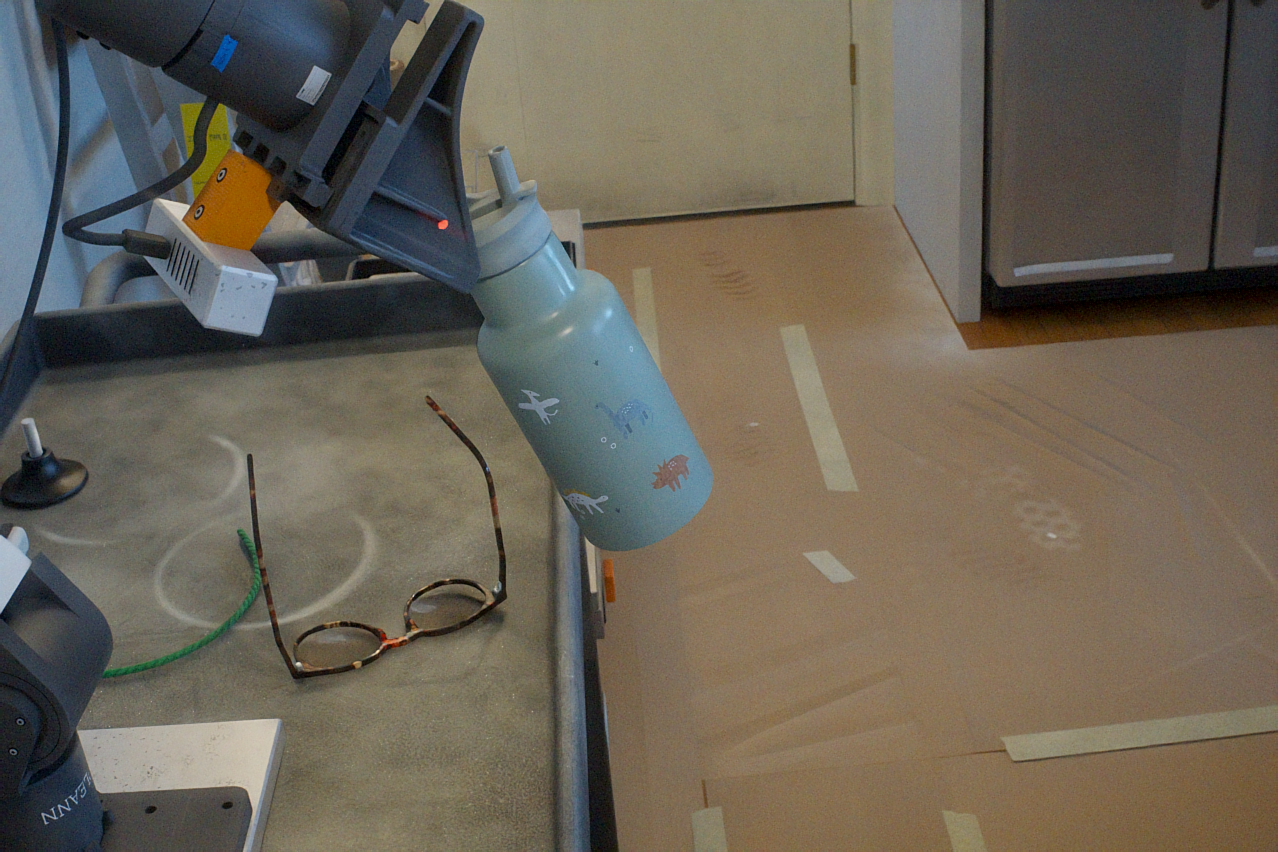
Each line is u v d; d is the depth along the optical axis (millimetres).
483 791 845
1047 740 2023
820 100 3561
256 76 594
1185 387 2805
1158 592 2282
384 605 1004
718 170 3632
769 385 2937
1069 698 2095
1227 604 2241
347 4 621
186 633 994
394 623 986
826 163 3633
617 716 2143
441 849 809
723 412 2861
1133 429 2692
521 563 1034
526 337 697
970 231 3013
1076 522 2459
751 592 2371
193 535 1096
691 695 2172
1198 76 2778
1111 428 2701
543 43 3476
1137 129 2822
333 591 1022
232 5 577
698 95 3546
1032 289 3067
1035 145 2831
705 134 3590
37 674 700
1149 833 1865
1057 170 2855
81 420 1263
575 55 3492
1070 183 2868
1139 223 2910
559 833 739
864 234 3520
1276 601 2236
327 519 1101
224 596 1027
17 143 1688
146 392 1298
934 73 3085
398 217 643
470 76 3505
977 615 2273
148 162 1812
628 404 716
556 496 1001
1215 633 2186
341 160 622
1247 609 2227
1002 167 2852
